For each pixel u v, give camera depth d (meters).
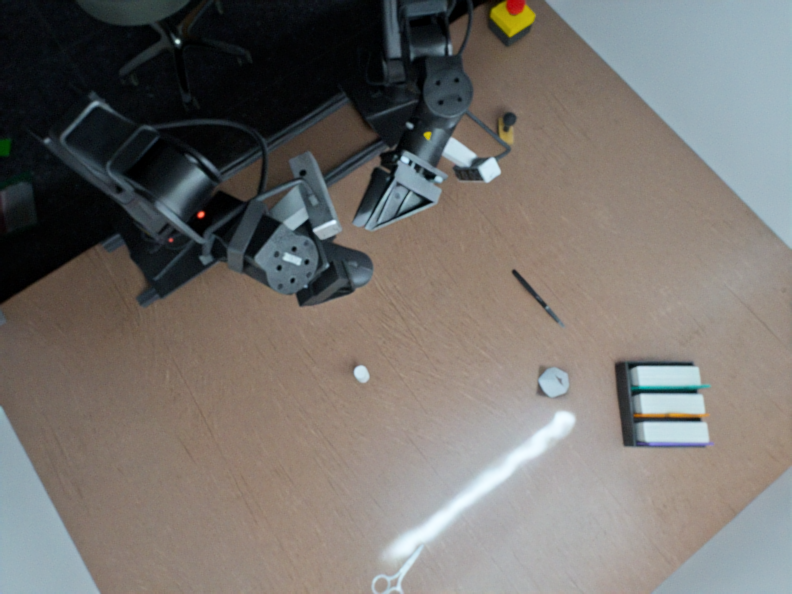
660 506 0.947
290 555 0.925
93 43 2.095
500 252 1.073
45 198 1.918
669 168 1.123
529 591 0.910
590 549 0.928
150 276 1.022
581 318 1.037
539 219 1.092
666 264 1.066
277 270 0.506
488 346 1.022
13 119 2.004
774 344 1.024
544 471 0.962
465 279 1.058
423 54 0.703
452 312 1.040
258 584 0.913
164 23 1.852
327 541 0.931
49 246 1.870
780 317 1.038
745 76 0.939
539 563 0.922
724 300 1.047
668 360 1.015
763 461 0.967
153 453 0.970
